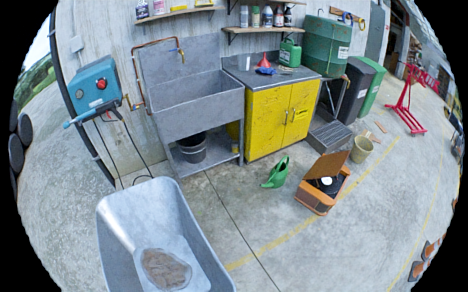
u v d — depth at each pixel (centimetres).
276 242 131.7
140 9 87.5
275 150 190.7
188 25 122.1
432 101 388.1
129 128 152.1
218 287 71.4
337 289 93.4
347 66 183.9
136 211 96.4
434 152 191.6
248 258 122.8
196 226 83.2
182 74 145.1
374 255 107.2
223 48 149.9
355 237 125.2
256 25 131.8
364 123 245.0
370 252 110.6
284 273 111.8
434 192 134.5
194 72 149.3
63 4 45.1
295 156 198.4
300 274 109.6
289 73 151.6
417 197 138.9
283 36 166.4
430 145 205.9
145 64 123.4
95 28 83.3
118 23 92.3
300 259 119.0
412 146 205.5
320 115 249.3
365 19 197.8
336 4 161.1
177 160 171.5
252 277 111.1
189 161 166.6
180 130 126.4
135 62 120.3
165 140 125.0
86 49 89.2
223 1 119.5
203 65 149.0
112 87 99.9
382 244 112.7
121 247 83.9
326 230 134.9
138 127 156.6
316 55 156.8
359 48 236.2
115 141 151.1
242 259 122.3
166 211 102.4
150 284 75.7
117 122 141.9
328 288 96.1
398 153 195.9
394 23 605.7
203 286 78.9
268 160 195.0
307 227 139.2
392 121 254.0
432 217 109.1
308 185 145.5
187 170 163.0
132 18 95.9
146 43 112.6
